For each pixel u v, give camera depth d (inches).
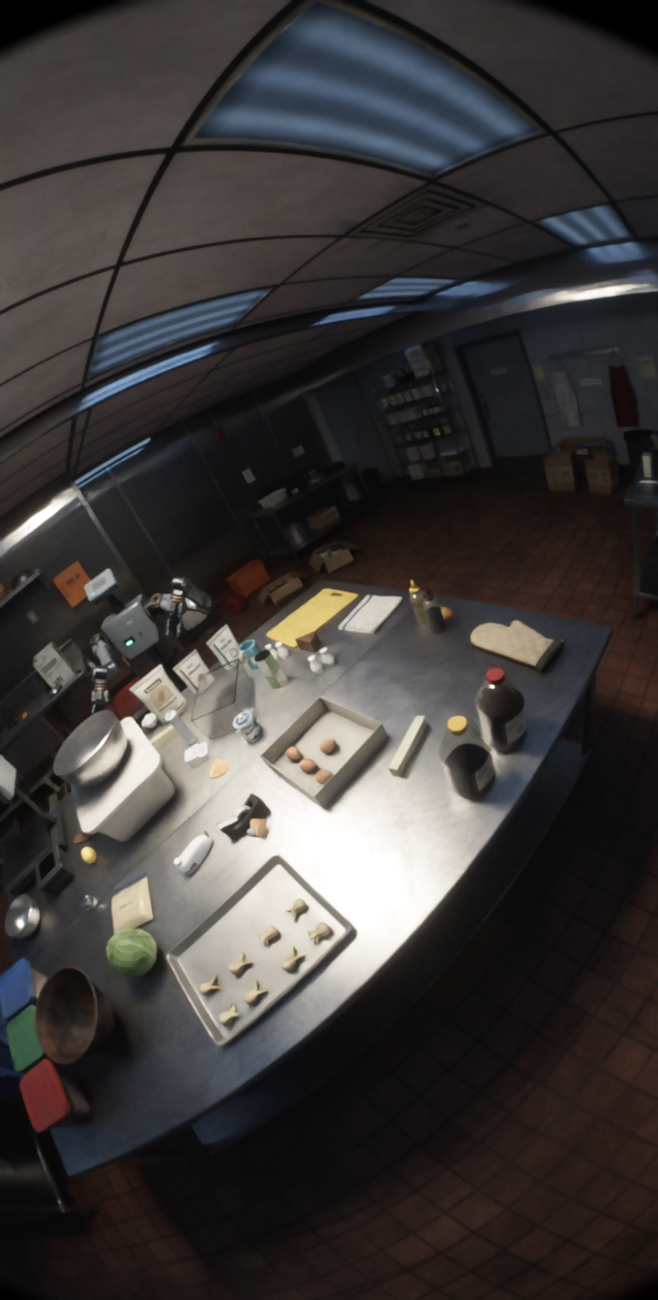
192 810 51.34
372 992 44.56
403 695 52.22
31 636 133.60
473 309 110.60
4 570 120.25
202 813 50.16
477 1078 34.08
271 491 220.79
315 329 107.86
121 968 30.09
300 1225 17.69
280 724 58.22
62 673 128.81
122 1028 27.74
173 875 43.39
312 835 41.06
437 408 193.28
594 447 152.79
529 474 197.05
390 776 43.08
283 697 63.16
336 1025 41.98
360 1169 26.14
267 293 69.16
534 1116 25.49
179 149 13.43
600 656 42.29
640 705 69.16
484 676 48.44
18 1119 28.17
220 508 205.14
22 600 127.96
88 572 142.75
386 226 49.22
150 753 53.19
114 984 32.61
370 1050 43.48
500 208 40.05
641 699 70.01
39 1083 18.59
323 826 41.44
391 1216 17.47
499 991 43.97
